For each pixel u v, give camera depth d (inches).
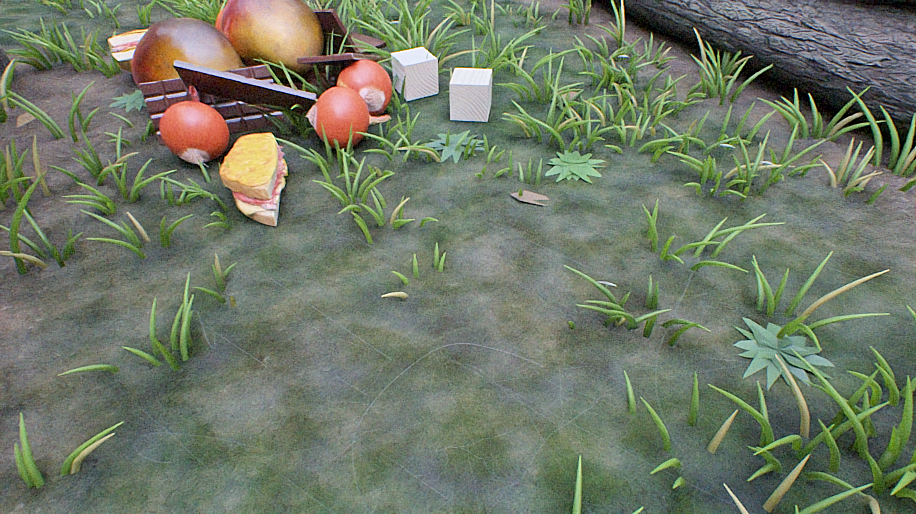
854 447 14.74
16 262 20.56
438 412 15.91
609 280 19.81
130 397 16.69
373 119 27.07
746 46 29.86
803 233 21.40
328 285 20.07
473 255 21.07
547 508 13.79
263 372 17.22
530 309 18.85
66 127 29.70
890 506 13.73
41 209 24.15
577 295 19.29
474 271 20.38
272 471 14.77
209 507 14.11
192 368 17.43
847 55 25.39
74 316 19.27
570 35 37.44
